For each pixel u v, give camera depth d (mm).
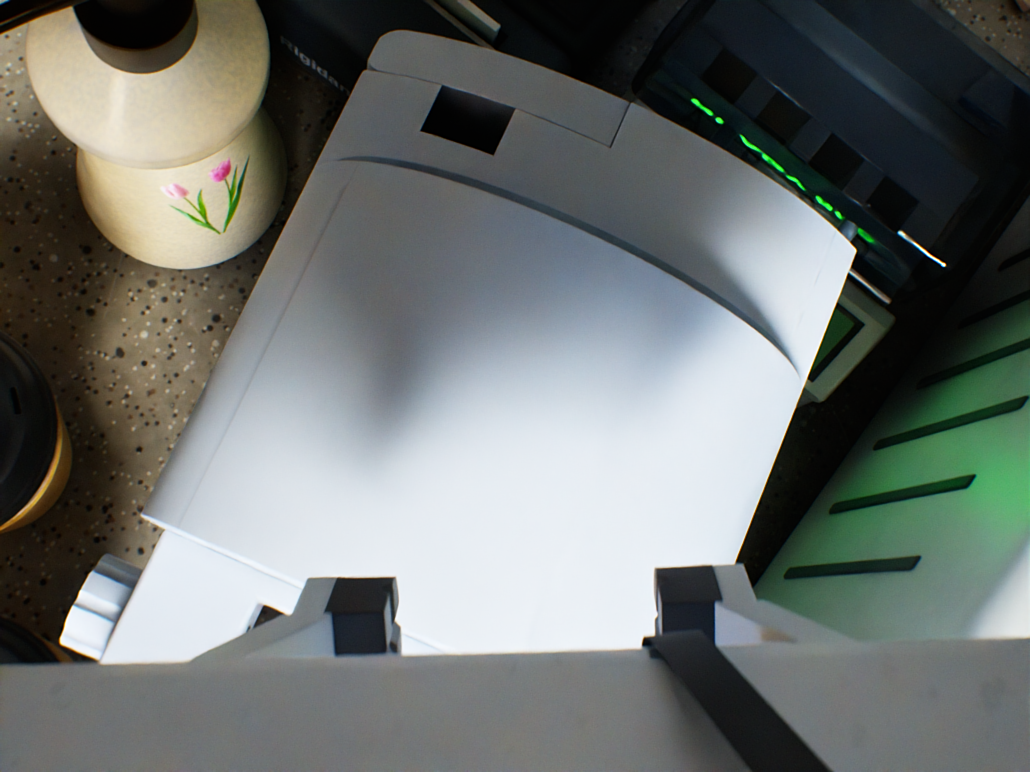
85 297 484
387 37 323
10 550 465
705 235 307
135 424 479
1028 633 300
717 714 143
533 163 303
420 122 309
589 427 274
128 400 480
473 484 268
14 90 494
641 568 279
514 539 267
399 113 312
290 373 280
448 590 263
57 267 485
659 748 146
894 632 337
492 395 271
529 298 276
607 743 148
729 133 427
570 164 303
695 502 287
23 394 369
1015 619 301
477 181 287
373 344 276
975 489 357
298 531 266
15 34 497
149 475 477
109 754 150
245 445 278
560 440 272
